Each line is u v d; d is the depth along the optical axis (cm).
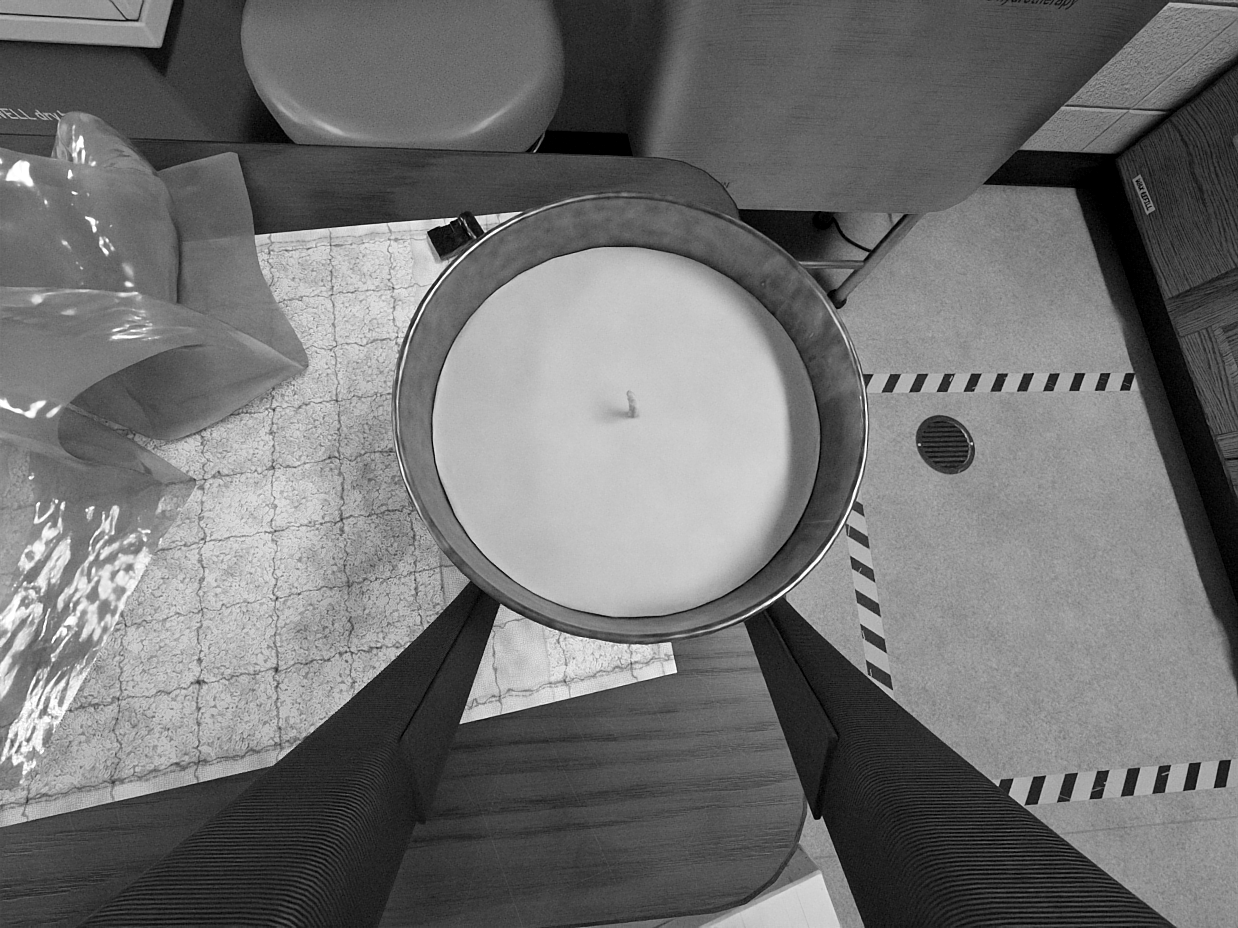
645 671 19.9
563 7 84.5
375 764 5.7
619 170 26.5
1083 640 99.5
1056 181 128.4
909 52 52.7
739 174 68.3
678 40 54.8
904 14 49.0
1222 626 102.7
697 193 26.5
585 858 18.4
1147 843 90.8
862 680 7.1
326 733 6.1
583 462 8.9
